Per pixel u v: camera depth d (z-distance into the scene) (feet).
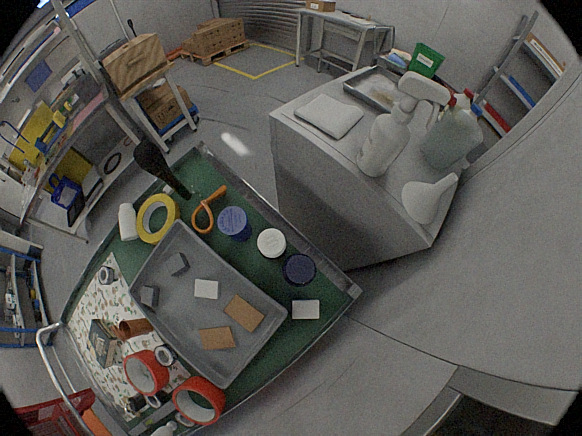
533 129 0.360
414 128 1.210
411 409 0.307
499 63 1.612
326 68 6.117
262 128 4.882
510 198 0.490
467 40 1.964
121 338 0.692
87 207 3.392
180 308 1.079
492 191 0.673
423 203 0.896
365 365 0.710
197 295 1.049
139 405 0.690
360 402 0.502
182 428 0.738
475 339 0.320
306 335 1.062
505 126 2.398
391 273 1.369
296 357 0.962
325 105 1.207
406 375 0.459
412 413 0.290
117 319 1.000
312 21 4.959
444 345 0.424
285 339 1.052
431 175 1.069
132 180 4.371
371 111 1.236
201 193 1.347
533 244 0.269
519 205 0.410
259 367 0.985
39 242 3.505
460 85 3.351
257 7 5.227
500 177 0.635
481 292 0.427
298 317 1.039
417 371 0.433
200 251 1.207
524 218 0.357
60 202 2.888
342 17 3.357
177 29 6.261
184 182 1.377
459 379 0.259
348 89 1.261
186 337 1.018
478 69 2.415
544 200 0.257
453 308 0.518
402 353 0.582
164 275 1.143
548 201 0.234
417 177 1.056
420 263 1.052
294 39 6.130
